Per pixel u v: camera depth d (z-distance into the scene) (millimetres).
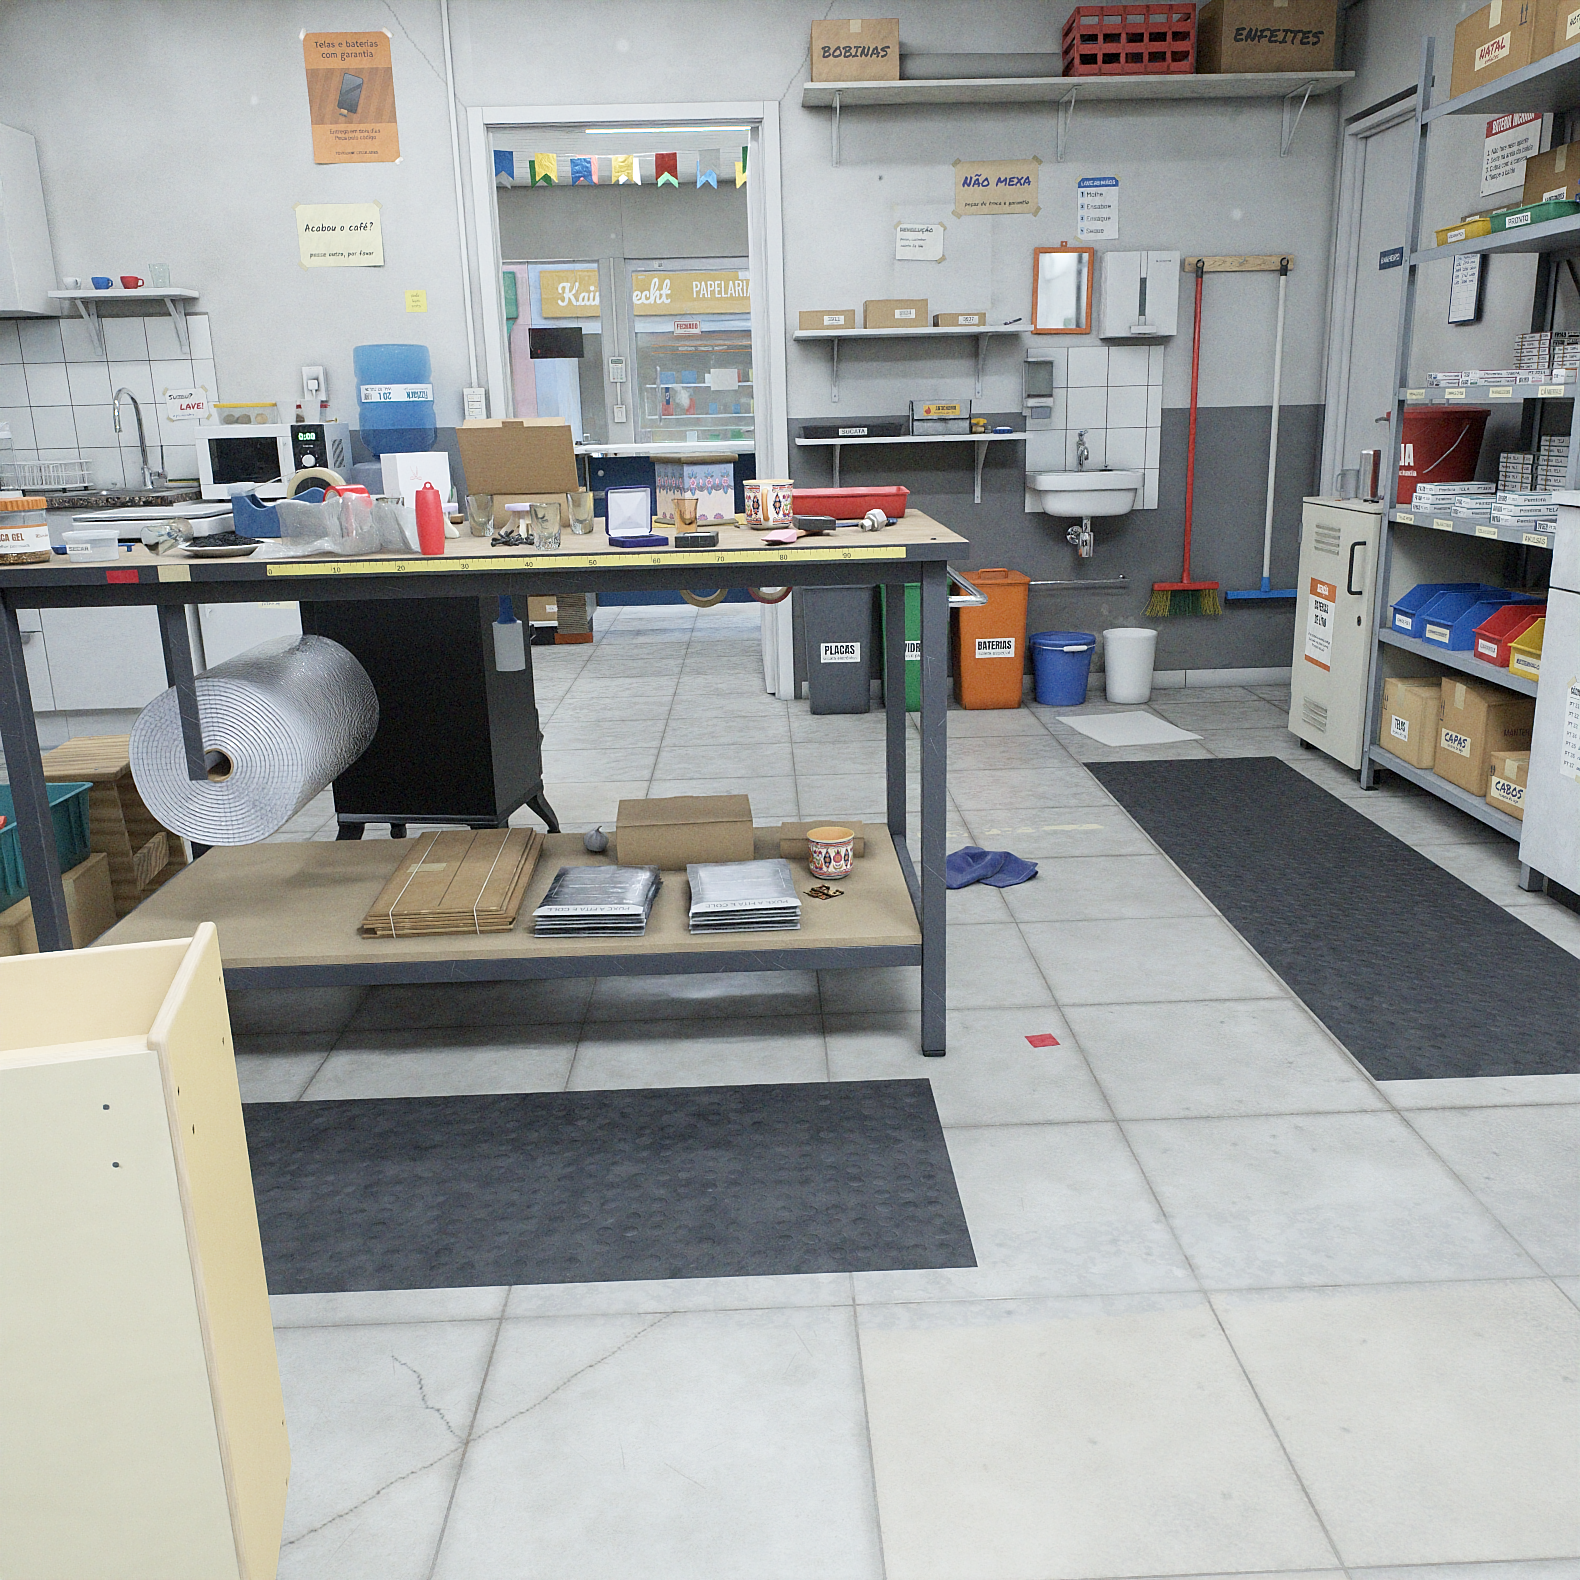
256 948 2452
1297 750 4561
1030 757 4561
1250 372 5297
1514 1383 1633
